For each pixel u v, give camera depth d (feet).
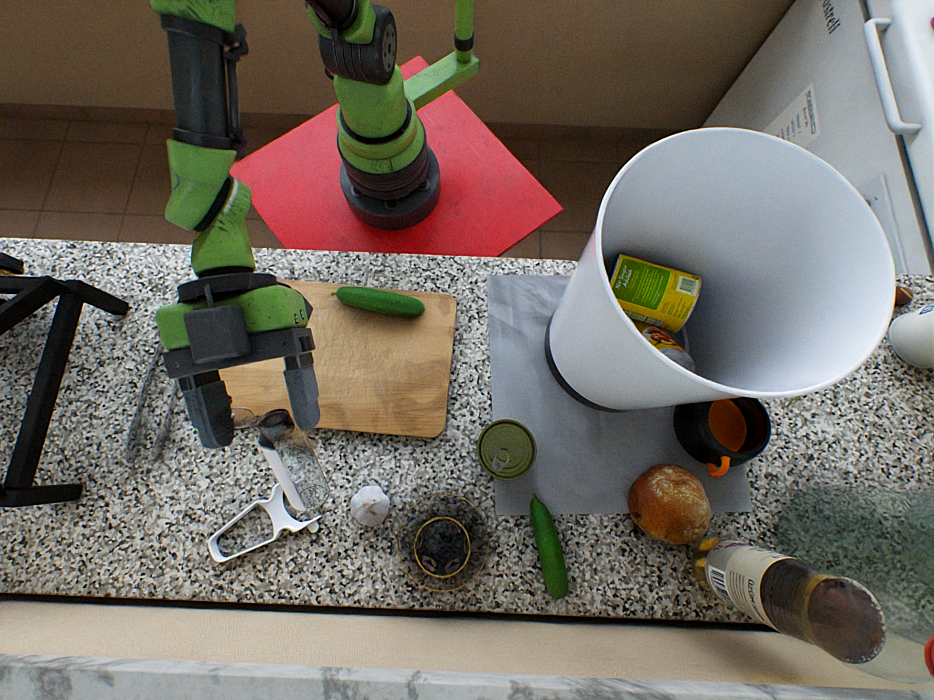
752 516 1.854
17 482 1.583
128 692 1.081
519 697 1.087
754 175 1.286
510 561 1.798
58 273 2.113
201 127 0.918
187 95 0.886
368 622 1.696
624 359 1.203
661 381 1.160
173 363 0.976
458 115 2.636
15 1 4.203
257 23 4.324
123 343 2.025
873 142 2.828
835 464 1.913
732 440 1.891
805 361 1.198
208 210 0.976
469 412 1.957
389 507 1.849
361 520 1.725
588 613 1.751
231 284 0.958
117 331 2.039
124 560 1.785
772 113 3.782
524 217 2.458
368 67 1.575
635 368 1.194
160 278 2.111
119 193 5.437
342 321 2.008
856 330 1.103
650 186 1.368
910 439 1.945
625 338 1.109
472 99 5.138
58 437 1.911
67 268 2.120
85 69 4.938
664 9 4.037
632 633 1.692
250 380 1.932
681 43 4.355
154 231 5.304
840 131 3.083
